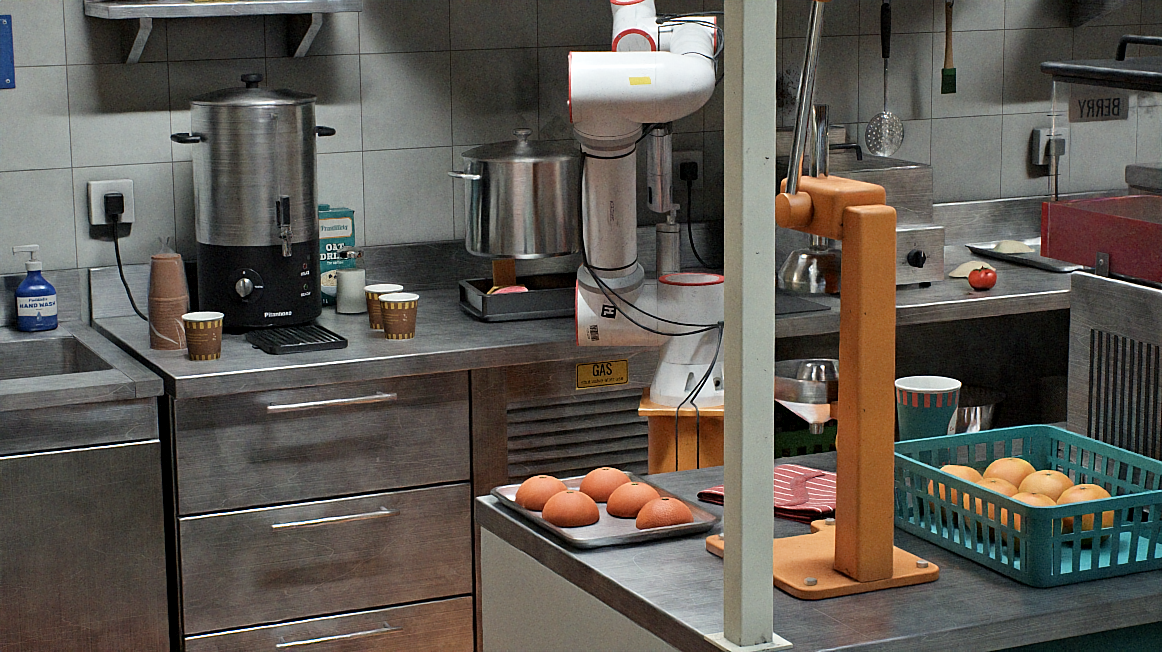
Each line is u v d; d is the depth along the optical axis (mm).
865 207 2482
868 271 2480
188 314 4020
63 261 4396
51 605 3860
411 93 4649
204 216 4225
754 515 2327
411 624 4160
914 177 4667
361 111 4609
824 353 5170
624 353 4229
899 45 5139
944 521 2822
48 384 3811
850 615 2465
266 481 3991
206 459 3937
